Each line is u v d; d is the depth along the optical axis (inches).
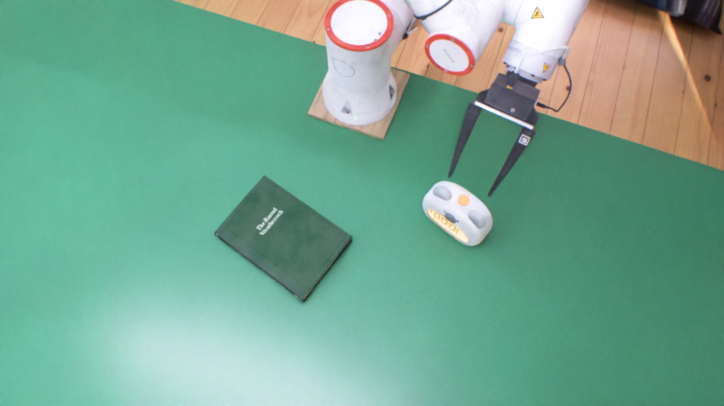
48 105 43.20
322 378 35.04
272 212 38.34
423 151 41.16
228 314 36.69
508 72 32.50
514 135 41.58
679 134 75.86
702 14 79.41
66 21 46.42
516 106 29.56
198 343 35.98
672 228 38.57
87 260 38.25
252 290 37.29
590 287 37.04
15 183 40.62
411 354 35.54
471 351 35.56
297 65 44.29
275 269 36.77
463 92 43.10
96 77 44.15
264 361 35.49
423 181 40.22
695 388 34.44
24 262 38.25
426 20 29.23
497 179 34.57
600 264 37.65
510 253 38.04
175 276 37.73
